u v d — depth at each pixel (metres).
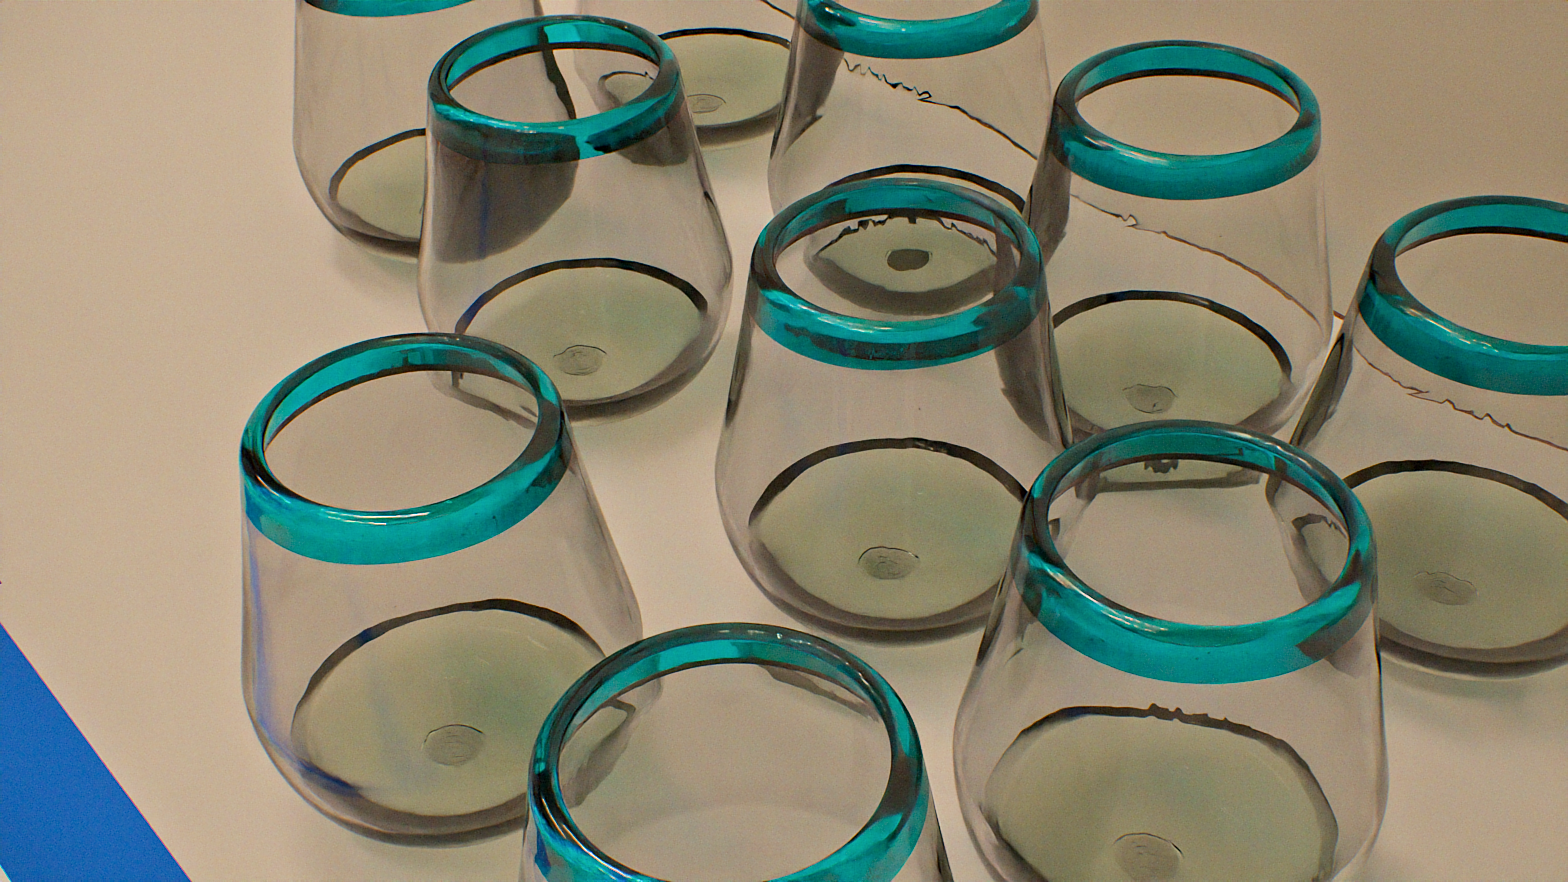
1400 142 0.601
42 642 0.549
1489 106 0.570
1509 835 0.481
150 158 0.753
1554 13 0.540
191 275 0.690
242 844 0.491
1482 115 0.573
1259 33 0.628
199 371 0.646
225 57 0.815
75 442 0.619
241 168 0.745
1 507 0.595
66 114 0.782
